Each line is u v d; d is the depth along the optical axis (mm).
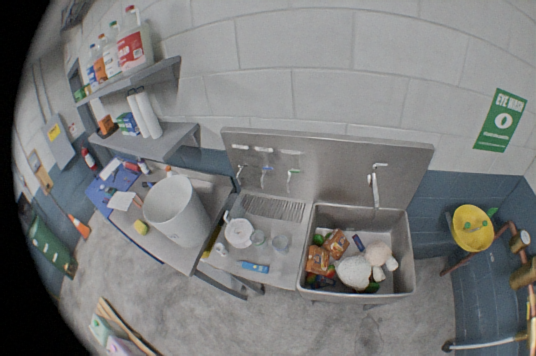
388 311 1071
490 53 417
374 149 703
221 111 743
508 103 492
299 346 864
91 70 426
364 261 781
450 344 650
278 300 1180
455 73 503
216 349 720
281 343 875
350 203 927
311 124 725
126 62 398
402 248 811
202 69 628
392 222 975
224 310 1036
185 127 755
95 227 1209
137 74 401
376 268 769
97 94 427
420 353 690
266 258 700
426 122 639
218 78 648
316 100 660
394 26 462
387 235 1046
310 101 666
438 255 1380
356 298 603
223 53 583
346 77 592
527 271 358
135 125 696
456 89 537
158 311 817
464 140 650
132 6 317
